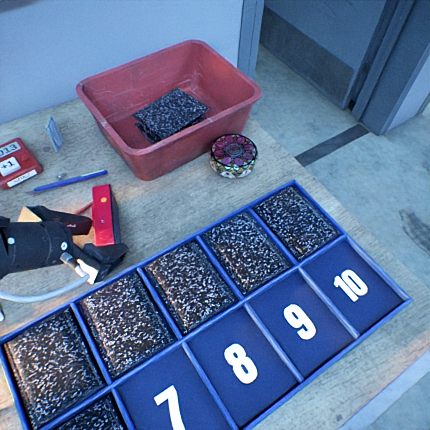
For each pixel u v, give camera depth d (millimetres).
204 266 564
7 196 652
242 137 696
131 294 534
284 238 606
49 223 454
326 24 1915
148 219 636
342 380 503
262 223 619
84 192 663
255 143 745
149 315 519
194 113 716
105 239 538
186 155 681
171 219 637
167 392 482
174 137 607
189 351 501
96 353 495
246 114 700
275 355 513
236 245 585
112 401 475
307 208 630
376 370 512
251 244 587
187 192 671
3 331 523
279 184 689
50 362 479
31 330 500
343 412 482
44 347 489
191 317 518
